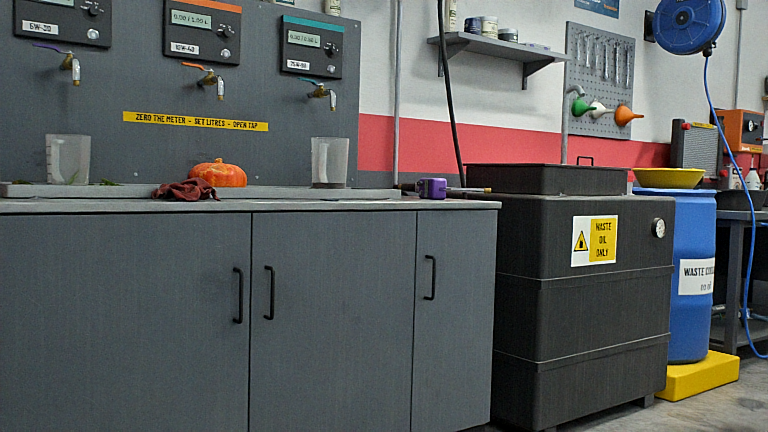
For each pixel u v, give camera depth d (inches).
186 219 67.31
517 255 102.36
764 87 198.58
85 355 62.18
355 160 102.15
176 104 84.65
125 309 64.16
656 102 163.24
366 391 82.80
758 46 194.54
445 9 113.64
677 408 120.49
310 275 76.73
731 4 183.13
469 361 93.70
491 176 108.63
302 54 94.22
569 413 105.01
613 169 110.56
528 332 100.81
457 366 92.30
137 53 81.31
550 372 101.41
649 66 160.38
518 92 132.46
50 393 60.54
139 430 65.73
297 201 75.66
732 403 124.14
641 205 113.85
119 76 80.20
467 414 94.13
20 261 58.37
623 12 152.48
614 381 112.18
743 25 188.12
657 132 164.36
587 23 144.61
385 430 85.08
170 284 66.72
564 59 127.71
